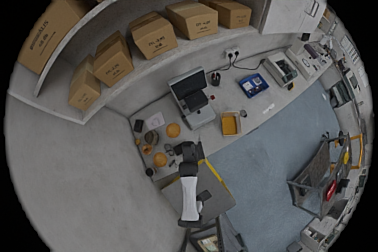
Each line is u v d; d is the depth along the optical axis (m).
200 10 0.228
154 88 0.849
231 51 0.756
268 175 1.480
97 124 0.554
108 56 0.232
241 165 1.594
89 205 0.259
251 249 1.124
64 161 0.247
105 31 0.279
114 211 0.358
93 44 0.293
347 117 0.792
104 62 0.229
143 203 0.587
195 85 0.566
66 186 0.205
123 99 0.765
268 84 0.875
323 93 1.501
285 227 1.106
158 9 0.309
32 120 0.119
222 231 0.612
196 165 0.461
